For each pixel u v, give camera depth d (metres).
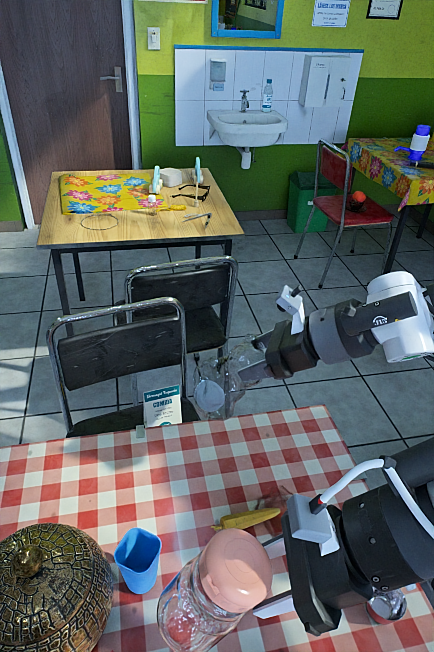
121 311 1.269
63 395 1.322
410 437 2.016
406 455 0.435
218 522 0.869
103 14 2.823
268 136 2.995
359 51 3.160
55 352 1.250
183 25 2.870
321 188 3.393
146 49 2.905
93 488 0.914
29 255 3.142
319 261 3.257
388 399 2.196
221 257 1.519
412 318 0.632
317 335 0.686
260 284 2.976
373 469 1.874
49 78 2.962
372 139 3.092
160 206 2.036
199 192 2.196
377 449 1.956
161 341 1.343
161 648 0.703
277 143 3.425
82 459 0.967
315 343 0.689
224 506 0.895
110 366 1.320
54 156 3.246
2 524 0.847
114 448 0.993
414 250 3.460
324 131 3.445
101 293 2.811
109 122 3.189
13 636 0.569
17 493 0.898
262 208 3.722
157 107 3.116
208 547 0.491
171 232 1.840
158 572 0.791
